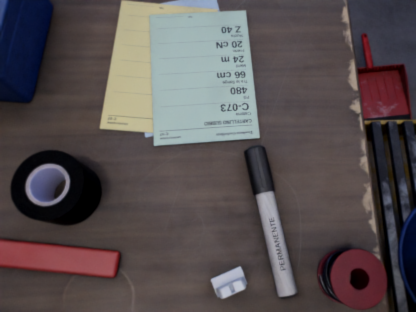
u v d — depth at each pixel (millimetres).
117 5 413
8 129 370
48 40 397
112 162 367
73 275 338
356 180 377
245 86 394
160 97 385
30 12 361
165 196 361
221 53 402
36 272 337
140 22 407
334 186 374
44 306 330
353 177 377
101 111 380
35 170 311
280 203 366
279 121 388
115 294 336
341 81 404
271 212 346
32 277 336
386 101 1385
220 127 380
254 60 405
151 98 385
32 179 311
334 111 395
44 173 322
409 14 1497
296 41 414
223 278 337
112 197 358
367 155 385
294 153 380
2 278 334
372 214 368
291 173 375
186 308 336
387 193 1135
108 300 334
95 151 369
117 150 371
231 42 407
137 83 389
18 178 309
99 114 379
